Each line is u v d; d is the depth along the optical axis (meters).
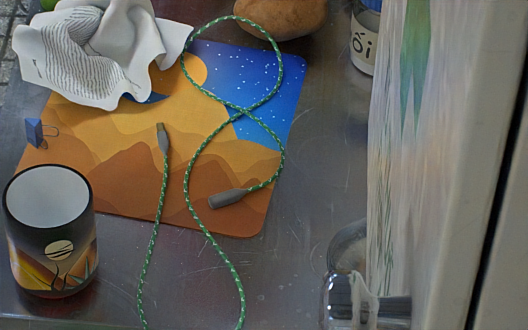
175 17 1.578
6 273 1.313
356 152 1.440
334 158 1.433
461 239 0.364
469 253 0.368
